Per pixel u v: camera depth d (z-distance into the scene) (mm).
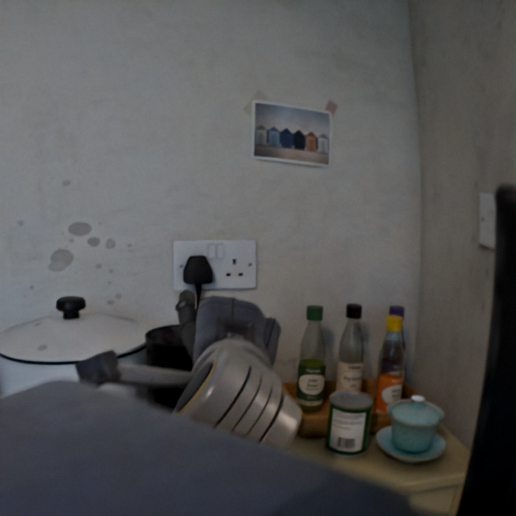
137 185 1012
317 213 1028
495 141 724
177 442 225
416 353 1107
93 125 977
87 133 981
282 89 955
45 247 1043
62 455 219
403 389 1059
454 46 775
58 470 209
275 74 946
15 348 839
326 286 1072
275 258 1055
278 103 958
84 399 268
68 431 238
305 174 1006
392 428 858
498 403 151
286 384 1085
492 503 158
